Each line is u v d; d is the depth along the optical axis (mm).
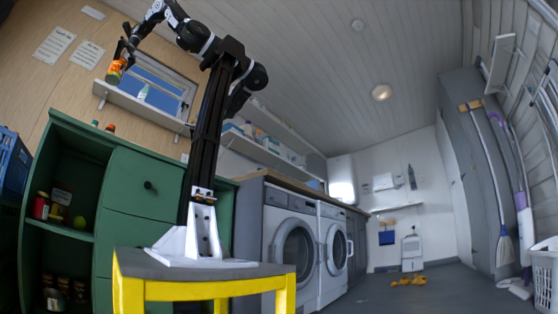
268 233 979
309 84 1954
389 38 1376
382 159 2968
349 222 1966
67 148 629
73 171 684
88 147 637
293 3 1166
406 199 2534
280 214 1094
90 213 722
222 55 618
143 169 690
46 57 522
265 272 361
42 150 376
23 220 260
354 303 1254
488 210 893
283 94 2081
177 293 232
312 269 1148
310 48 1552
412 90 1948
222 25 1302
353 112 2375
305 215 1305
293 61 1685
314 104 2242
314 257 1200
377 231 2670
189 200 437
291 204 1196
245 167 1795
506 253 629
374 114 2403
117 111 963
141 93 1031
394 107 2256
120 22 970
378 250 2557
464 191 1456
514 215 709
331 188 3113
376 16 1201
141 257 298
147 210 666
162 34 1269
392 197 2686
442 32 1171
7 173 240
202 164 485
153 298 204
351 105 2254
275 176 1075
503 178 850
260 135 1948
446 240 1951
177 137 1291
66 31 610
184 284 245
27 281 220
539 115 433
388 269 2286
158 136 1183
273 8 1203
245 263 378
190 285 251
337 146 3158
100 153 697
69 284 471
